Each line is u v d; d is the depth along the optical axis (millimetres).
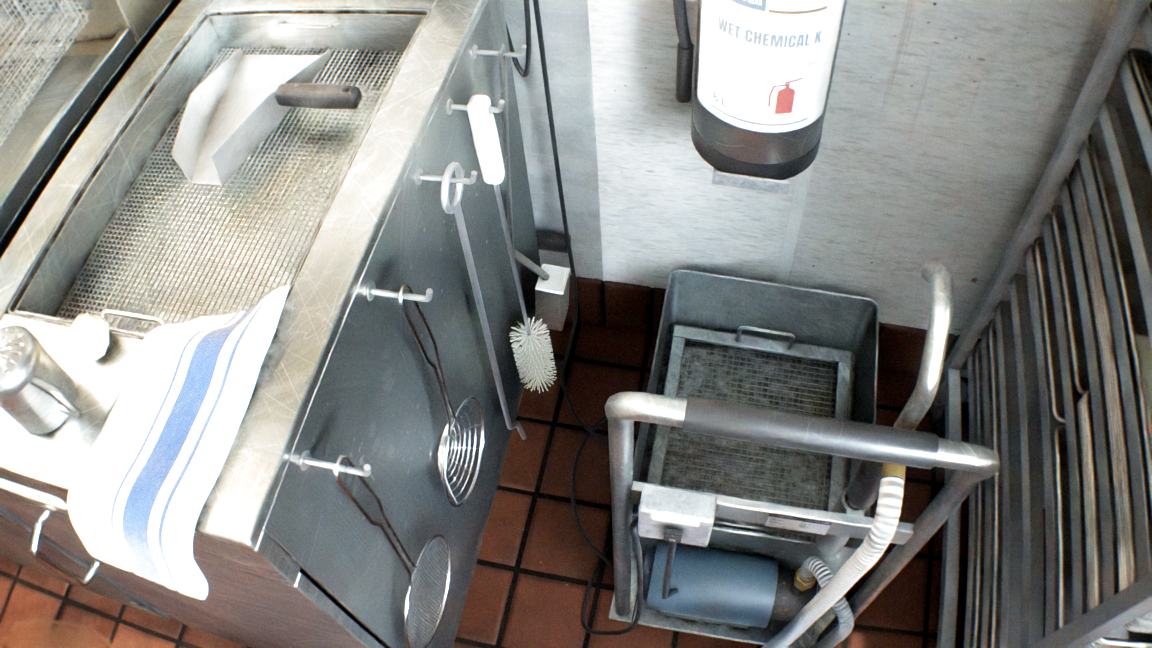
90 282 886
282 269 936
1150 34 784
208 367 714
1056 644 819
